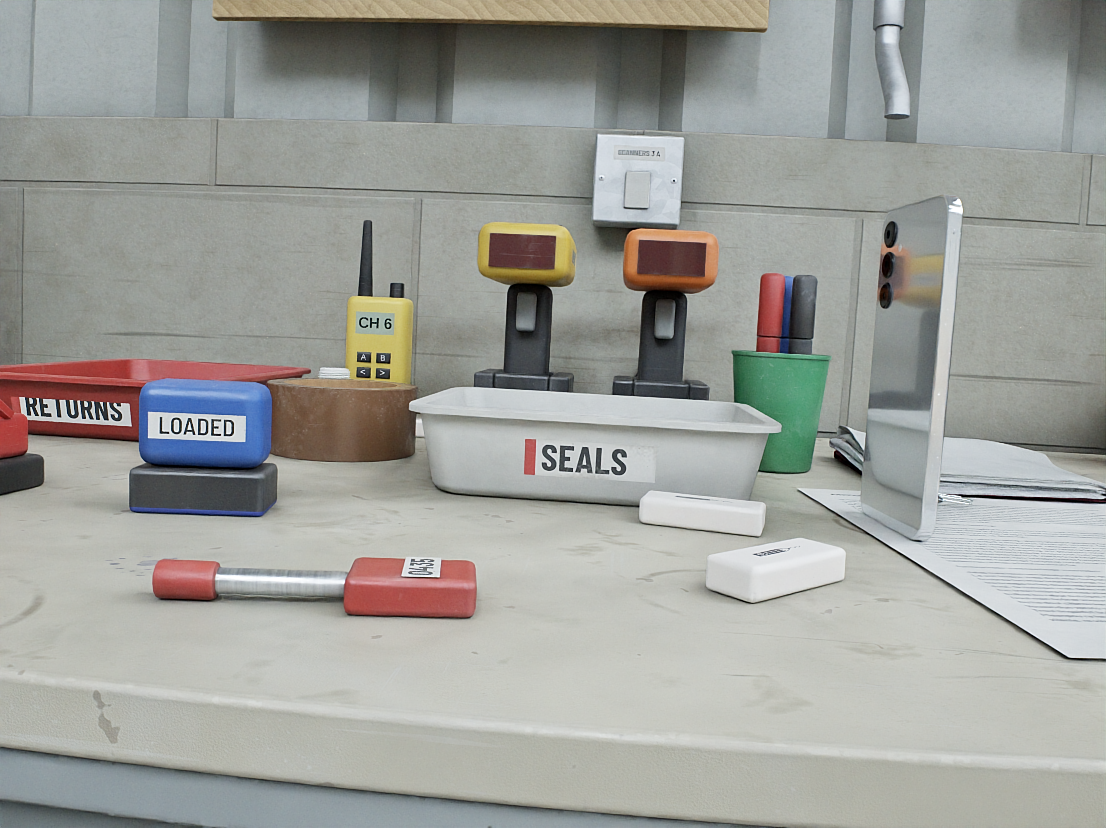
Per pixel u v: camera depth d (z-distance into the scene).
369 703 0.216
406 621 0.277
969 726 0.218
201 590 0.280
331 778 0.214
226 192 0.933
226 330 0.946
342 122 0.916
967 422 0.894
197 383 0.406
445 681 0.232
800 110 0.936
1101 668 0.262
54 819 0.246
